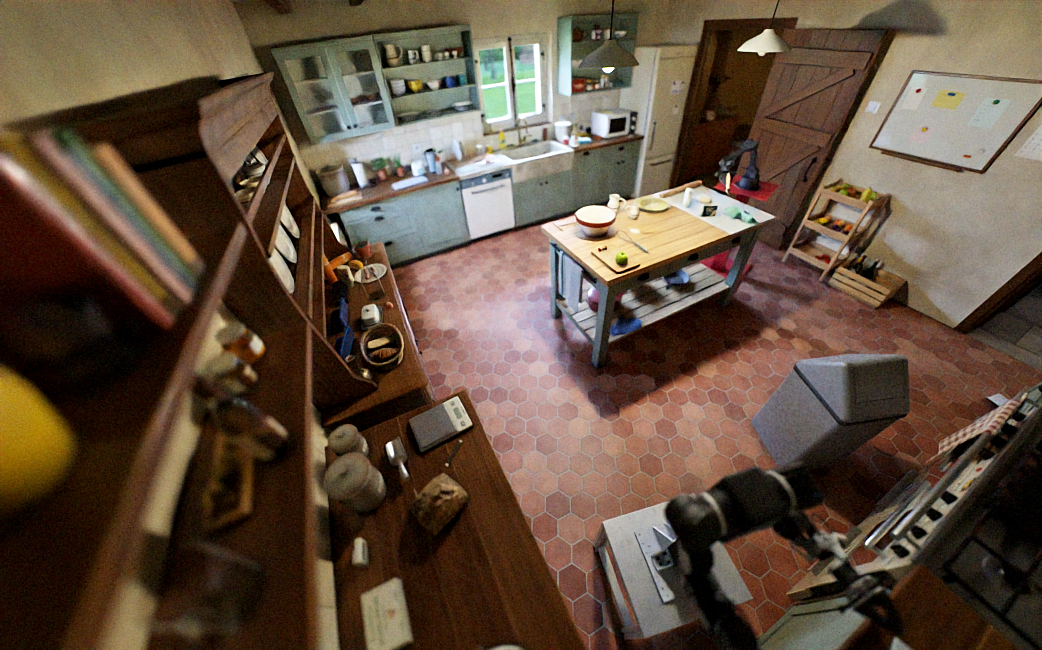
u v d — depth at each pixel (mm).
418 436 1261
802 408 1687
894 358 1431
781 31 4734
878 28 2368
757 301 2996
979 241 2287
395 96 3081
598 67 1468
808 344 2576
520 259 3776
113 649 386
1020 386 2130
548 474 2005
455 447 1240
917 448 1899
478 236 4004
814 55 2695
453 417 1321
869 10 2374
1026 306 2683
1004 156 2053
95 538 244
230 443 616
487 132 3928
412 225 3548
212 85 1437
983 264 2306
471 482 1142
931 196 2441
